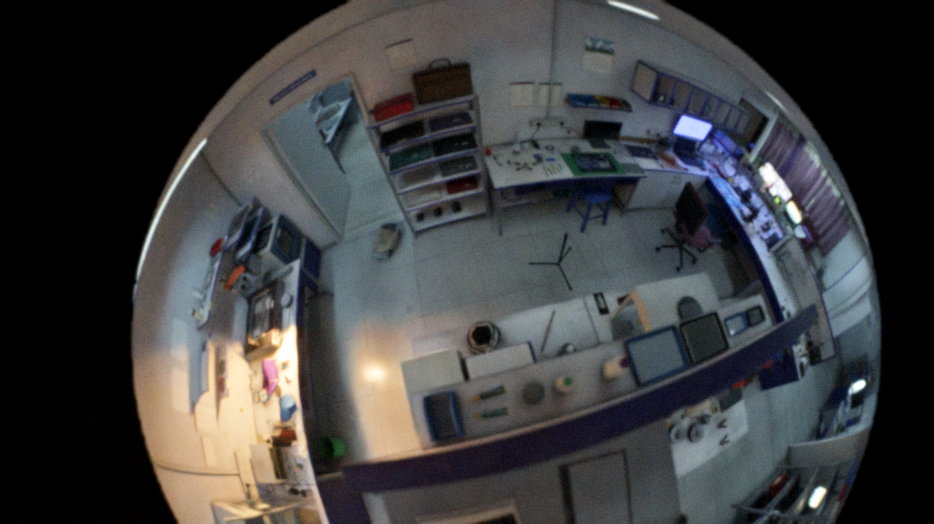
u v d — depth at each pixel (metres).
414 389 1.366
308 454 1.577
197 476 0.645
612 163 2.228
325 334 2.614
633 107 1.889
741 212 2.113
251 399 1.665
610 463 0.779
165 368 0.581
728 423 1.547
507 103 1.813
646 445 0.789
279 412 1.618
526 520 0.738
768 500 1.827
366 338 2.593
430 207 2.853
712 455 1.494
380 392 2.455
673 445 1.536
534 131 2.200
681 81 1.185
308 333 2.451
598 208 2.971
